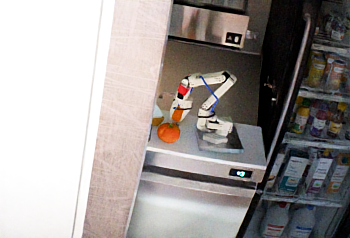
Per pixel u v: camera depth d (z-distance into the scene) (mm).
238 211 1373
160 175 1424
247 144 1428
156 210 1465
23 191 412
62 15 354
